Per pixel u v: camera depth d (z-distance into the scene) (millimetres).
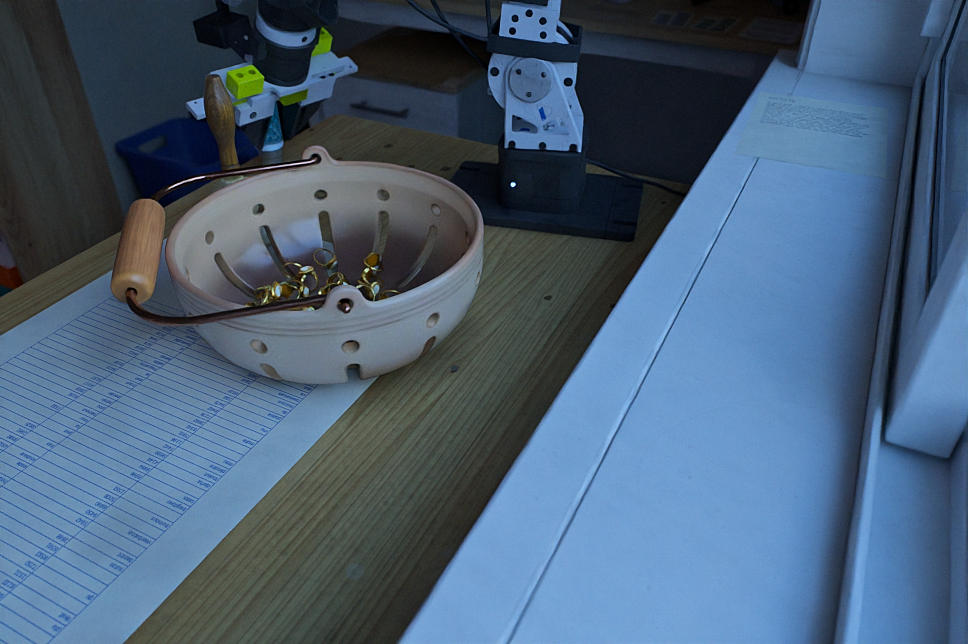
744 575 323
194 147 2307
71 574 438
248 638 407
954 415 353
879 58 825
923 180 539
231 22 785
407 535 462
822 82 836
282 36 729
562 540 338
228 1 710
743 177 640
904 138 709
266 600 425
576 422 399
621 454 380
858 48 829
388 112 1917
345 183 680
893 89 818
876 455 353
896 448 381
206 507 479
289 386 573
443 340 572
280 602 424
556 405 409
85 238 1885
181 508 478
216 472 502
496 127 2108
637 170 2401
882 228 569
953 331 333
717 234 563
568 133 731
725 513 350
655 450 382
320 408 553
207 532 463
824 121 742
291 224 682
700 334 461
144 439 527
